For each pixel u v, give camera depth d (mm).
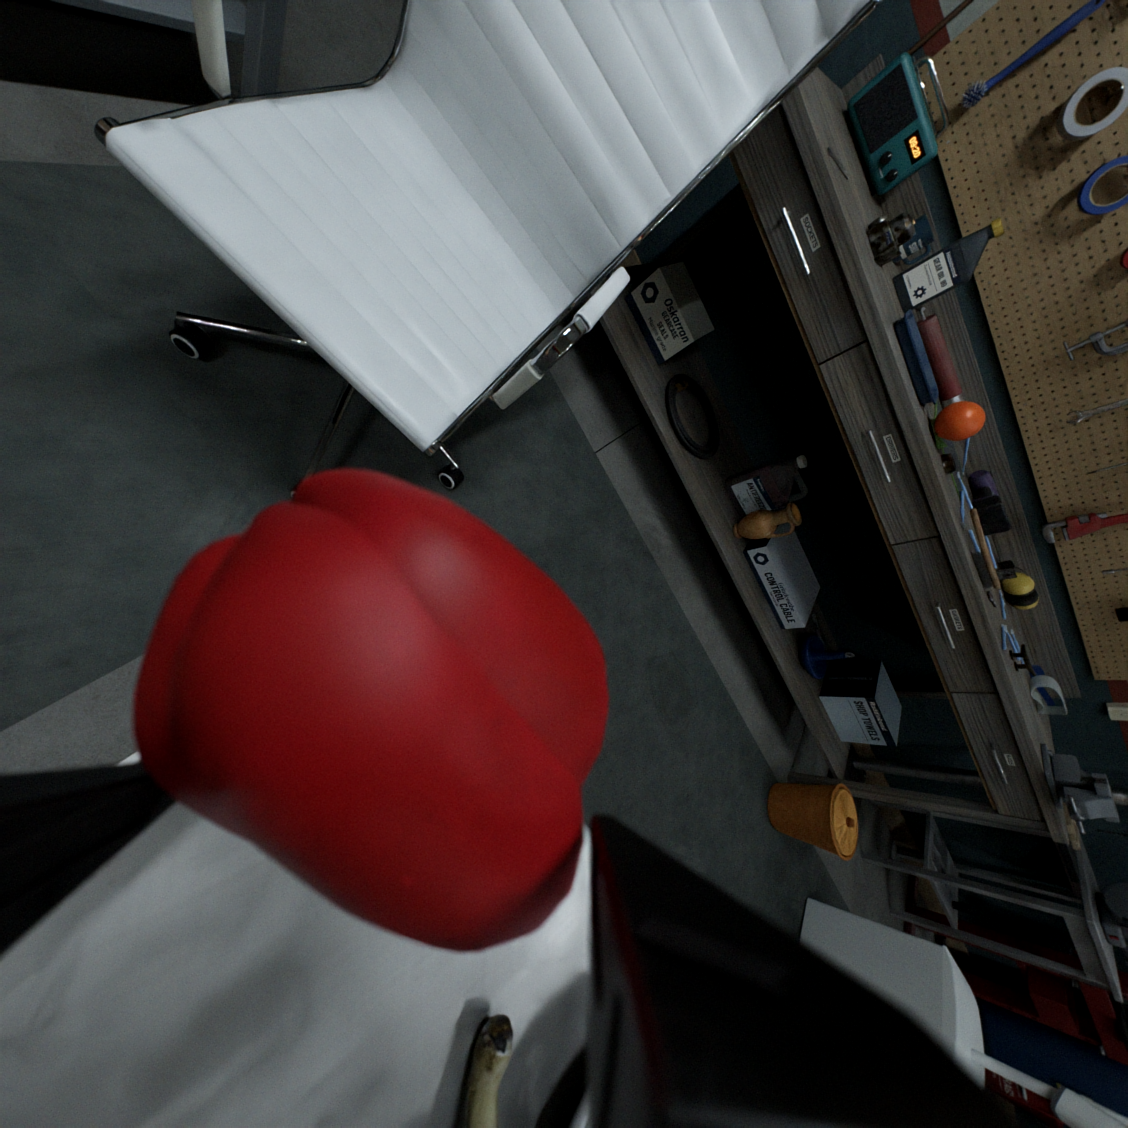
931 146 1164
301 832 54
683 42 612
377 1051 173
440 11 635
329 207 614
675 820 1539
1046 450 1448
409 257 691
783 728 2158
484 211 817
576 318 624
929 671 2097
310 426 1004
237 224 532
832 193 945
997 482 1564
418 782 57
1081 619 1649
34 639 683
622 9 599
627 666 1528
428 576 63
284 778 52
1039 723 1515
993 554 1586
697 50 614
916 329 1157
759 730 2010
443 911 63
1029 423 1437
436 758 59
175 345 860
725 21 596
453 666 63
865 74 1254
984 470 1470
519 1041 209
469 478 1255
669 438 1578
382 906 60
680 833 1542
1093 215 1160
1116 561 1493
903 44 1202
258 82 923
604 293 692
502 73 655
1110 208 1107
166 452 830
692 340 1506
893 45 1212
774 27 590
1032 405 1412
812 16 576
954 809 1626
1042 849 2249
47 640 692
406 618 60
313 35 1199
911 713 2272
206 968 147
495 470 1320
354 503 67
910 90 1123
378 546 62
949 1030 1465
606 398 1739
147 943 140
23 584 687
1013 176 1200
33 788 62
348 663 55
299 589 55
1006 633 1394
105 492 766
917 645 2064
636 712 1514
